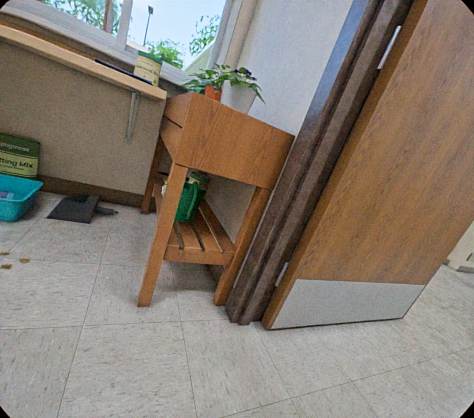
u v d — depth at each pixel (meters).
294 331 0.952
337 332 1.044
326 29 0.704
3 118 1.113
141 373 0.600
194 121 0.607
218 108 0.615
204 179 1.198
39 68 1.088
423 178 0.858
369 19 0.580
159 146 1.344
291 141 0.740
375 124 0.662
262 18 1.176
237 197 1.048
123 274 0.913
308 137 0.670
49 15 1.036
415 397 0.847
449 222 1.081
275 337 0.884
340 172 0.707
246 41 1.327
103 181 1.392
